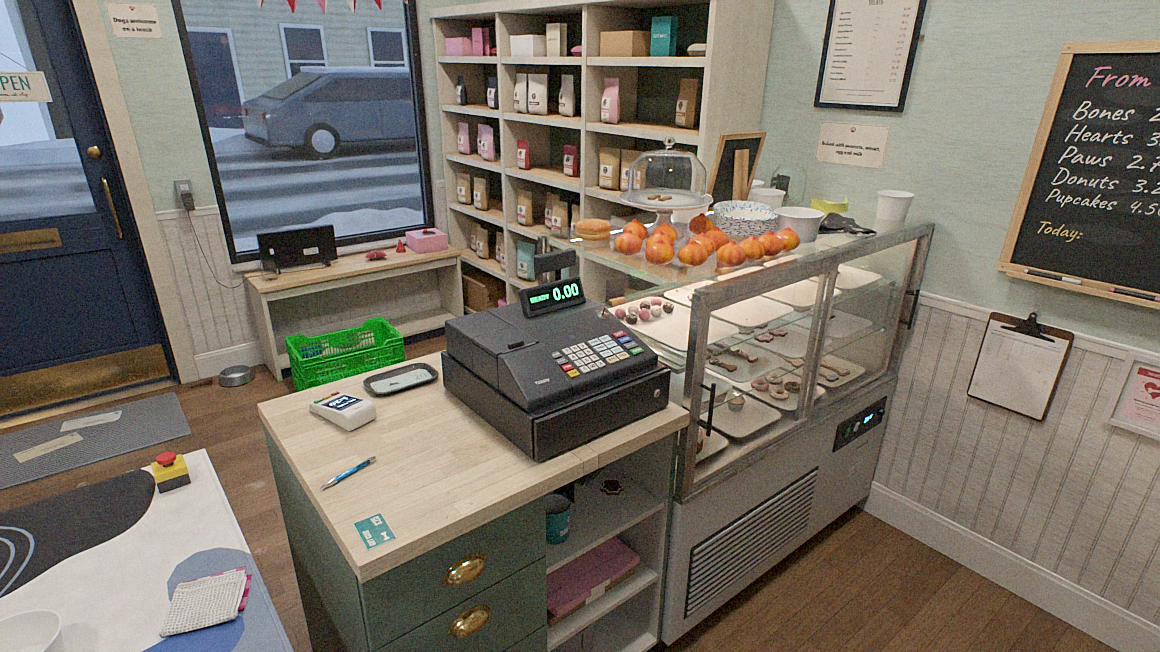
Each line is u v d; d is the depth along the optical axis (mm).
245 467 2850
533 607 1435
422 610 1219
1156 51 1598
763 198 2084
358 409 1467
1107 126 1711
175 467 1554
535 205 3756
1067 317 1902
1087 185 1773
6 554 1357
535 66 3457
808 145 2424
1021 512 2140
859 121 2248
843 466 2308
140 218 3194
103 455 2915
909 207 2184
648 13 2862
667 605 1845
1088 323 1865
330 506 1218
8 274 3046
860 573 2292
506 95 3403
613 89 2789
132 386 3512
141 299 3405
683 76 2790
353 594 1169
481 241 4114
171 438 3051
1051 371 1954
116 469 2832
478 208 3993
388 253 3985
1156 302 1683
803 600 2175
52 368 3259
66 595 1255
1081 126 1753
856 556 2371
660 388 1527
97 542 1390
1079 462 1971
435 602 1234
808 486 2152
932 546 2416
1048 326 1933
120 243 3268
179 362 3519
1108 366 1853
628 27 2879
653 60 2488
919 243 2148
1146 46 1610
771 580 2256
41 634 1138
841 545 2423
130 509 1491
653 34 2517
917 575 2287
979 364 2113
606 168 2924
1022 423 2070
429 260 3939
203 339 3574
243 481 2757
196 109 3262
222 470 2829
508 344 1405
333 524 1171
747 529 1960
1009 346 2029
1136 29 1638
